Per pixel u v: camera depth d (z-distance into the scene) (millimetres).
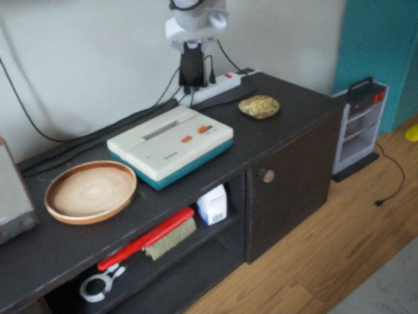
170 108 1125
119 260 861
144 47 1105
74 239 731
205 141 890
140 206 800
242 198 1016
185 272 1141
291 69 1657
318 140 1125
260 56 1477
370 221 1437
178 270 1149
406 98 1736
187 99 1140
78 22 945
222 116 1103
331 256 1310
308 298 1181
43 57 924
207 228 1015
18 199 702
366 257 1299
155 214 778
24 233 751
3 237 712
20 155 990
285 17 1479
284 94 1201
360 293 621
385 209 1485
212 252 1200
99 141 1022
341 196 1559
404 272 651
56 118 1014
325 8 1634
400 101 1699
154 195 827
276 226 1182
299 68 1695
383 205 1504
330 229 1413
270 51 1505
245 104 1102
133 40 1071
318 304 1162
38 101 962
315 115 1081
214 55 1308
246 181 986
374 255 1305
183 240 984
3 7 822
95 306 837
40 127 994
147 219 767
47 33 906
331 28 1733
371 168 1703
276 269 1276
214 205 992
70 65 978
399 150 1806
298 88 1232
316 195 1294
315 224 1437
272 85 1260
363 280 1225
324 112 1093
